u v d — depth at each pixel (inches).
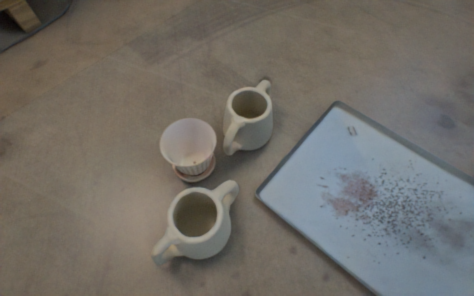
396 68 49.97
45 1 61.69
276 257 33.65
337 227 35.33
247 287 31.99
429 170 39.35
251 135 37.29
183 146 39.40
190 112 45.22
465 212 36.20
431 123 43.68
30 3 61.35
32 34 55.35
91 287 32.12
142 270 33.01
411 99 46.23
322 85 48.01
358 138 42.22
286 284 32.12
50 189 38.46
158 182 38.87
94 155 41.20
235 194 34.03
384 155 40.66
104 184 38.78
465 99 46.13
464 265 32.91
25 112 45.51
